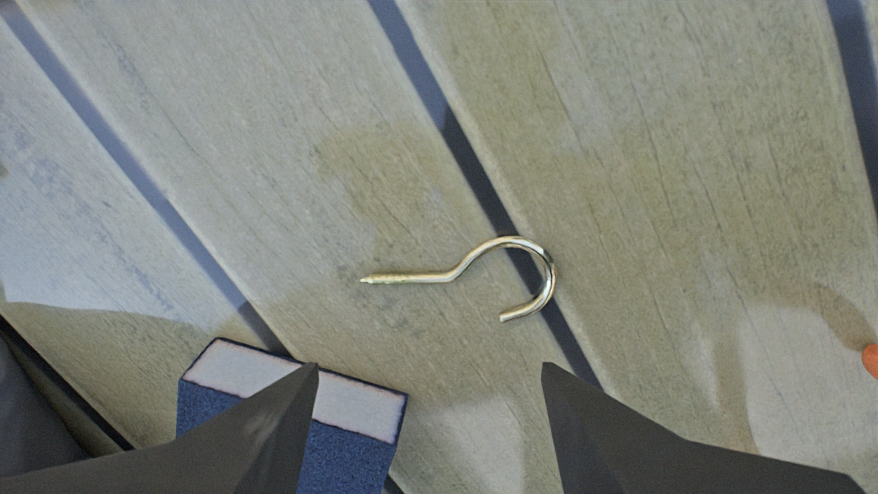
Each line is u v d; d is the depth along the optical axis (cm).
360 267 15.7
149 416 19.8
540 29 12.2
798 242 13.8
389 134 13.8
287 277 16.2
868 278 14.0
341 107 13.6
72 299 17.6
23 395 17.6
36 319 18.3
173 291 17.0
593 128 13.1
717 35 11.8
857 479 17.3
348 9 12.5
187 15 13.0
